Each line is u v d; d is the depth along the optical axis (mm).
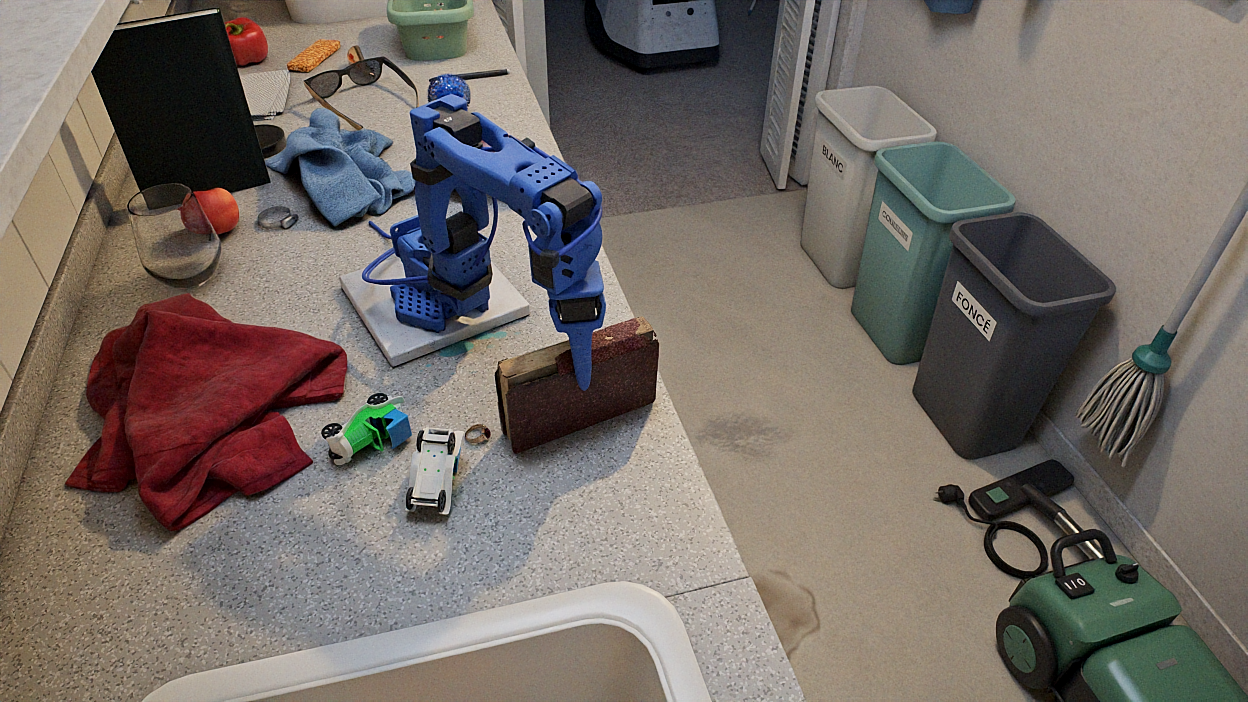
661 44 3429
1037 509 1827
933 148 2075
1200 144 1421
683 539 695
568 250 650
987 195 1959
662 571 672
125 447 741
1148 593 1416
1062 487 1846
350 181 1036
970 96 2016
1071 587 1432
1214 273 1440
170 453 698
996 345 1717
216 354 800
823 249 2434
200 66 989
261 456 737
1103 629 1366
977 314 1760
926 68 2168
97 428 780
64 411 796
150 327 777
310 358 810
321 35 1530
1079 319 1655
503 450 767
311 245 1012
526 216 661
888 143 2077
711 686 598
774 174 2846
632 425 793
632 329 750
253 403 759
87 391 808
